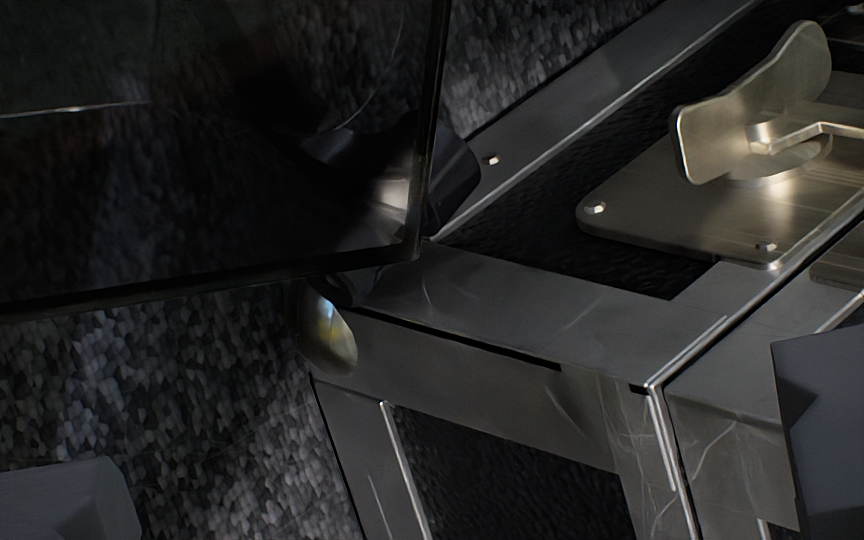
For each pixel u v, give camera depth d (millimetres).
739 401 390
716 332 410
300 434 483
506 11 501
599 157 476
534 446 433
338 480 492
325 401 476
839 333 117
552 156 481
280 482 482
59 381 442
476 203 470
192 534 469
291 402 480
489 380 432
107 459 123
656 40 509
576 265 444
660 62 500
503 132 493
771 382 392
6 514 118
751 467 393
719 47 503
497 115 504
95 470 120
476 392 437
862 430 110
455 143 445
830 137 449
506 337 425
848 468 108
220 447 470
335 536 494
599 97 494
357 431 473
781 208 435
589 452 422
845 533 106
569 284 435
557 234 455
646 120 484
